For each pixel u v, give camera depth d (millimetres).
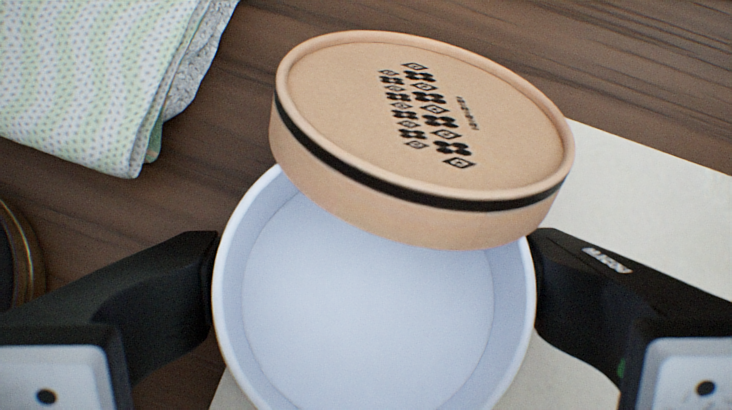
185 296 136
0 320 111
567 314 136
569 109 194
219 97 189
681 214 186
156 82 162
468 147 143
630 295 122
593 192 187
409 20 198
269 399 147
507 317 160
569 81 196
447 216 125
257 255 175
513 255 153
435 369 170
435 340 172
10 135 164
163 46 164
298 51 156
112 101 161
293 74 152
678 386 85
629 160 190
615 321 127
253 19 196
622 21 202
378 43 179
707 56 200
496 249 167
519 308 150
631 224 185
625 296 124
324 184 130
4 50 166
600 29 201
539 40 199
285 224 178
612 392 173
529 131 156
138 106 161
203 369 170
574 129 191
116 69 164
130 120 160
